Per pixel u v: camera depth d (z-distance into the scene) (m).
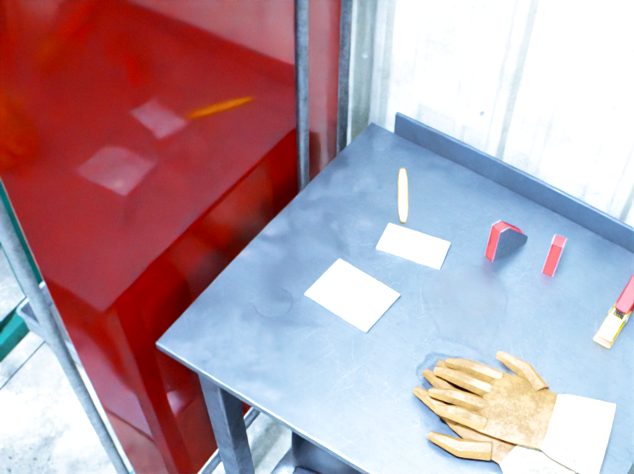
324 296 1.269
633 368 1.277
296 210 1.356
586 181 1.427
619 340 1.300
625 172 1.348
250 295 1.263
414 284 1.307
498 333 1.279
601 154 1.366
